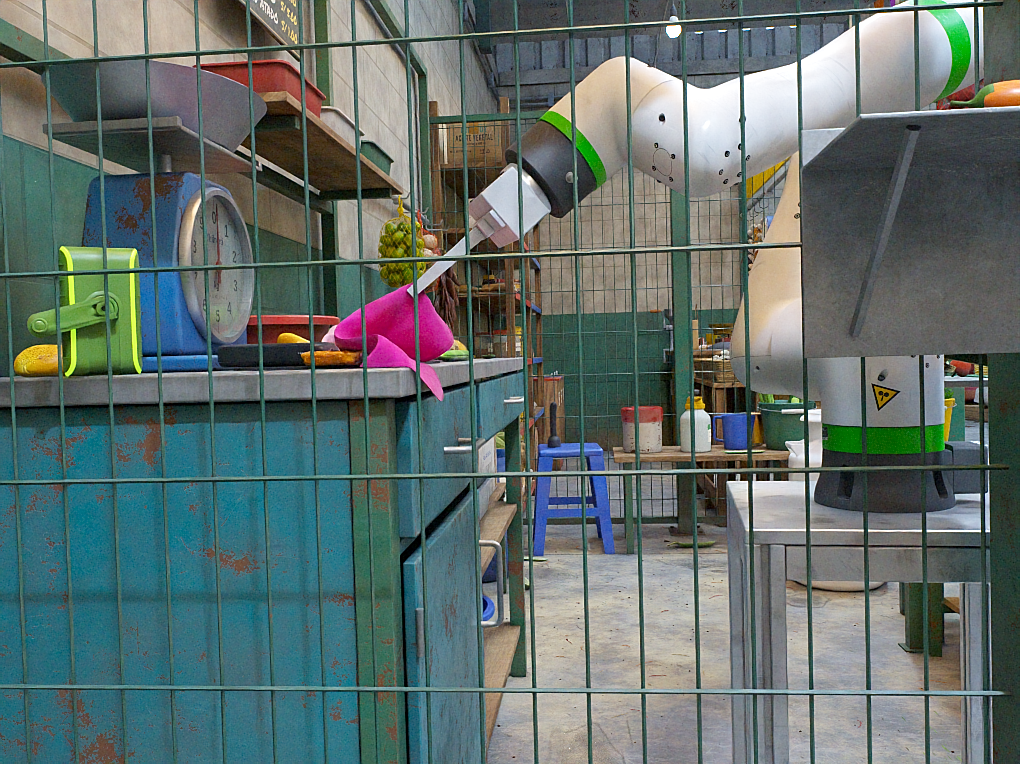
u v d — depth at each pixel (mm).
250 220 2162
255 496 936
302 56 832
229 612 942
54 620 961
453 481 1221
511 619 2413
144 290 1094
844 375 1031
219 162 1250
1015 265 737
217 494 940
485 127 4459
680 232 4176
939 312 744
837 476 1043
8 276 861
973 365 10387
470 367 826
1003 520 794
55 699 964
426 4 4565
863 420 795
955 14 1032
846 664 2439
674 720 2104
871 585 3146
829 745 1950
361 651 928
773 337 1139
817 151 745
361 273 832
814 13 783
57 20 1400
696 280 7703
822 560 923
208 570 943
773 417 3860
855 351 751
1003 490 792
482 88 6809
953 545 899
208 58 1948
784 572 929
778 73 961
